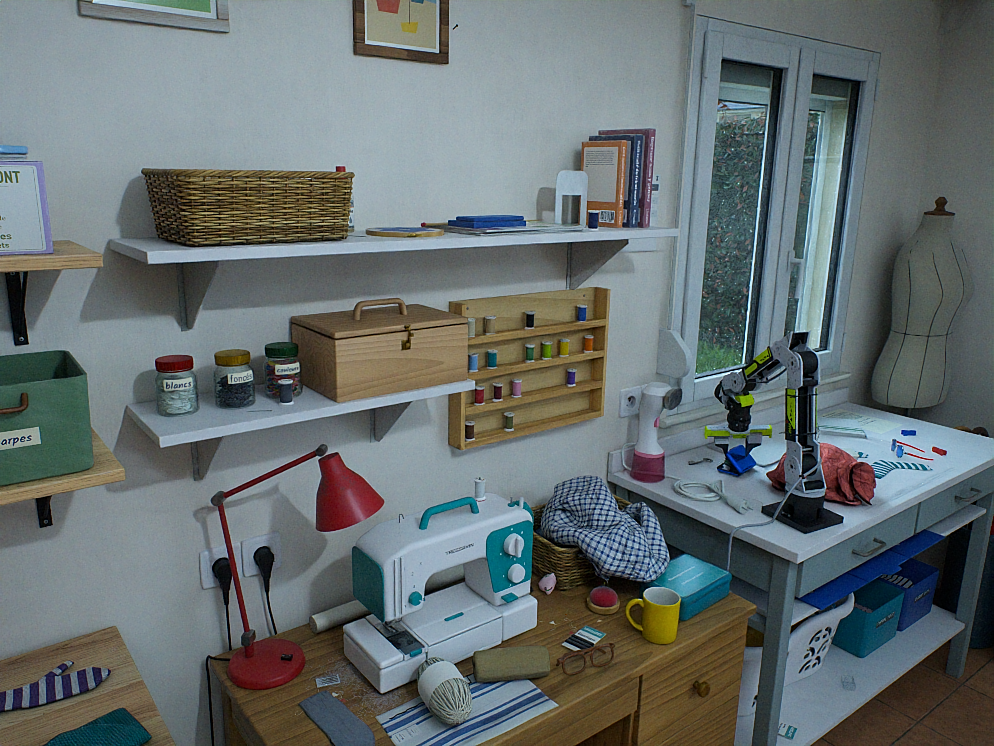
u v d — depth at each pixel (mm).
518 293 1932
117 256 1361
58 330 1329
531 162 1872
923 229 2839
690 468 2308
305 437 1656
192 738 1641
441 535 1516
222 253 1223
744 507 2000
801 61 2392
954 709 2611
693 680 1734
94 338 1366
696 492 2134
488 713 1440
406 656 1488
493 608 1646
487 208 1822
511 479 2049
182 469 1509
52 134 1265
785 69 2389
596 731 1552
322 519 1416
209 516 1562
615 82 1983
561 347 2018
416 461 1848
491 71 1750
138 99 1330
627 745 1666
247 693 1483
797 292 2555
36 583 1391
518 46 1781
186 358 1359
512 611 1642
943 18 2913
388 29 1573
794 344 2009
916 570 2814
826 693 2339
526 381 2000
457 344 1591
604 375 2104
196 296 1382
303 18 1472
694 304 2335
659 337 2289
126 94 1318
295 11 1460
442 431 1877
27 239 1087
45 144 1262
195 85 1381
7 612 1371
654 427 2185
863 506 2064
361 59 1558
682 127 2131
